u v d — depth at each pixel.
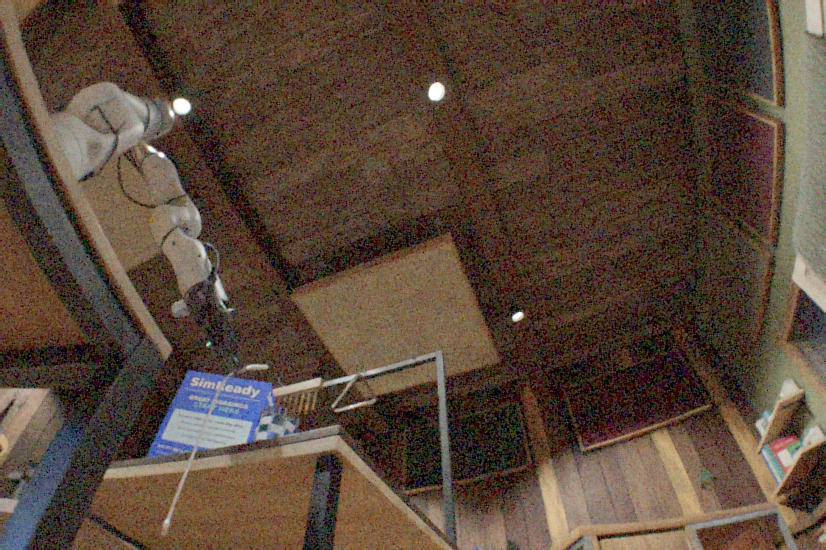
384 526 0.606
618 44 2.350
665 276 3.397
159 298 3.543
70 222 0.236
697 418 2.956
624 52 2.377
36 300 0.287
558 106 2.613
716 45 1.875
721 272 2.797
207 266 0.703
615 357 3.834
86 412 0.235
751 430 2.625
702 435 2.823
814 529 1.805
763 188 1.954
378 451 4.089
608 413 3.346
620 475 2.909
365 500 0.550
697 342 3.511
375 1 2.253
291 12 2.273
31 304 0.290
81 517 0.194
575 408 3.536
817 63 0.506
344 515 0.583
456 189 2.971
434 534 0.660
